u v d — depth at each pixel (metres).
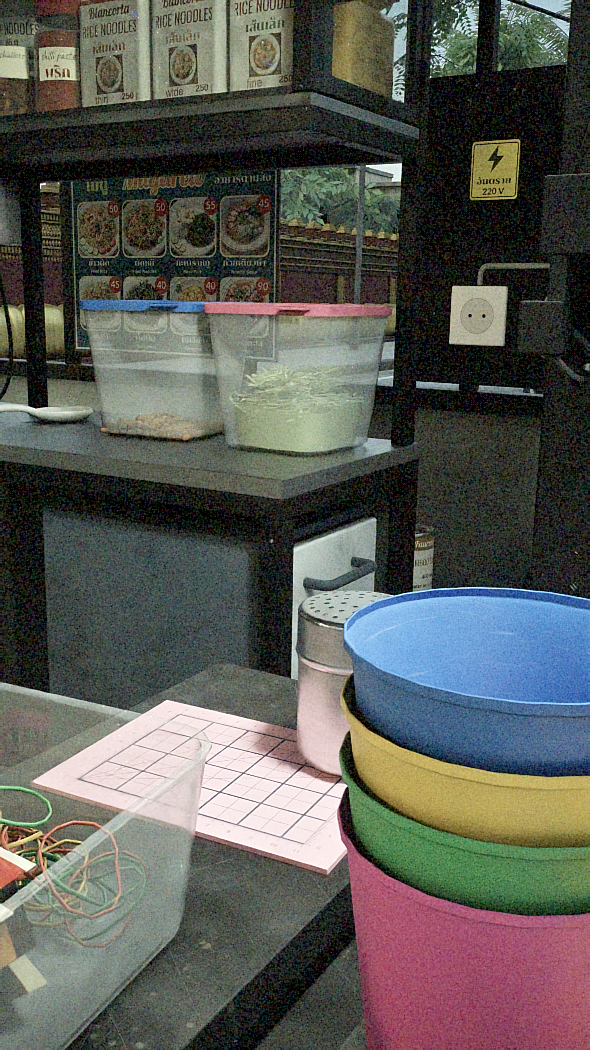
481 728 0.239
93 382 1.918
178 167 1.314
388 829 0.261
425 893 0.257
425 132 1.149
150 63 1.078
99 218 1.810
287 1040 0.410
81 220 1.832
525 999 0.255
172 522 1.133
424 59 1.123
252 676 0.722
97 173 1.385
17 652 1.693
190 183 1.695
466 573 1.584
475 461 1.543
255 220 1.642
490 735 0.239
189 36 1.032
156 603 1.138
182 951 0.420
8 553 1.661
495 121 1.406
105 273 1.826
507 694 0.324
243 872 0.478
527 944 0.249
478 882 0.248
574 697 0.315
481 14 1.402
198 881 0.470
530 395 1.455
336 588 1.108
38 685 1.681
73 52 1.129
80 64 1.114
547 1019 0.257
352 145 1.040
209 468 1.042
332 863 0.481
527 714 0.233
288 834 0.507
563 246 0.554
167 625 1.135
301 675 0.566
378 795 0.266
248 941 0.427
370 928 0.277
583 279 0.587
